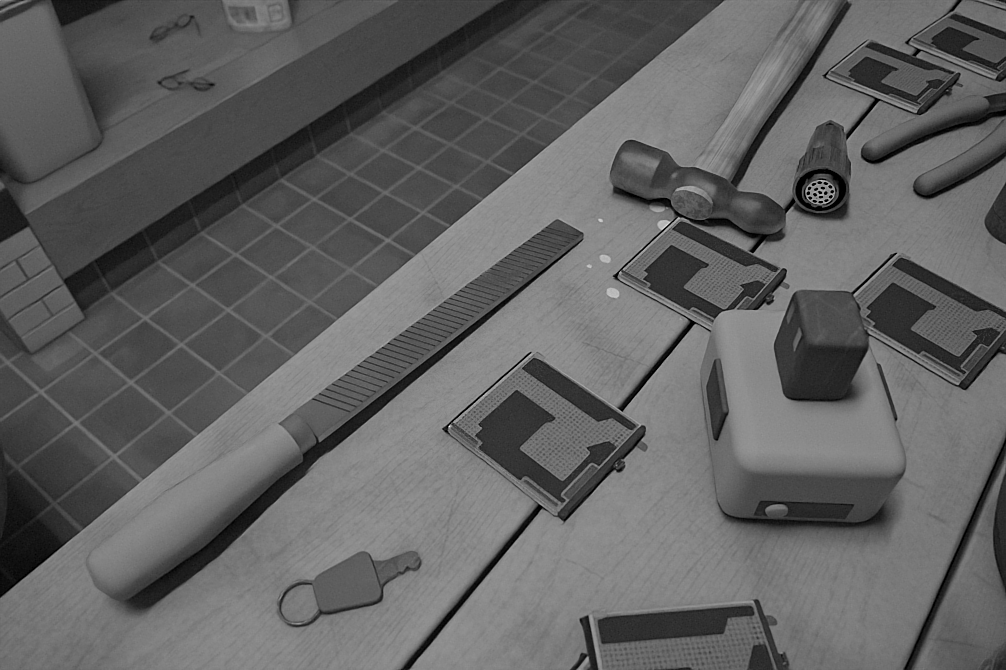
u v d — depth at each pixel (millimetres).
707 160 475
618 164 470
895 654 308
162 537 317
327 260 1696
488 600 324
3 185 1342
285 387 397
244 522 349
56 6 1882
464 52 2209
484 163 1908
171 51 1742
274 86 1705
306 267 1683
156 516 319
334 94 1858
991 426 376
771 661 301
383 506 353
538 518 348
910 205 479
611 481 359
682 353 407
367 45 1870
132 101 1617
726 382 338
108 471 1364
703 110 547
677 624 309
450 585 329
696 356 406
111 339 1559
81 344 1554
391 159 1921
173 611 323
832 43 601
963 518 345
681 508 350
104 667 309
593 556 336
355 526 347
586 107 2052
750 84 530
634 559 335
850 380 314
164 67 1700
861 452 310
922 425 377
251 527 347
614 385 394
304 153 1898
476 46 2240
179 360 1521
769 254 454
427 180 1867
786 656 304
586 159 513
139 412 1444
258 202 1824
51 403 1462
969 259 449
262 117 1719
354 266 1685
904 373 397
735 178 498
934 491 354
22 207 1405
